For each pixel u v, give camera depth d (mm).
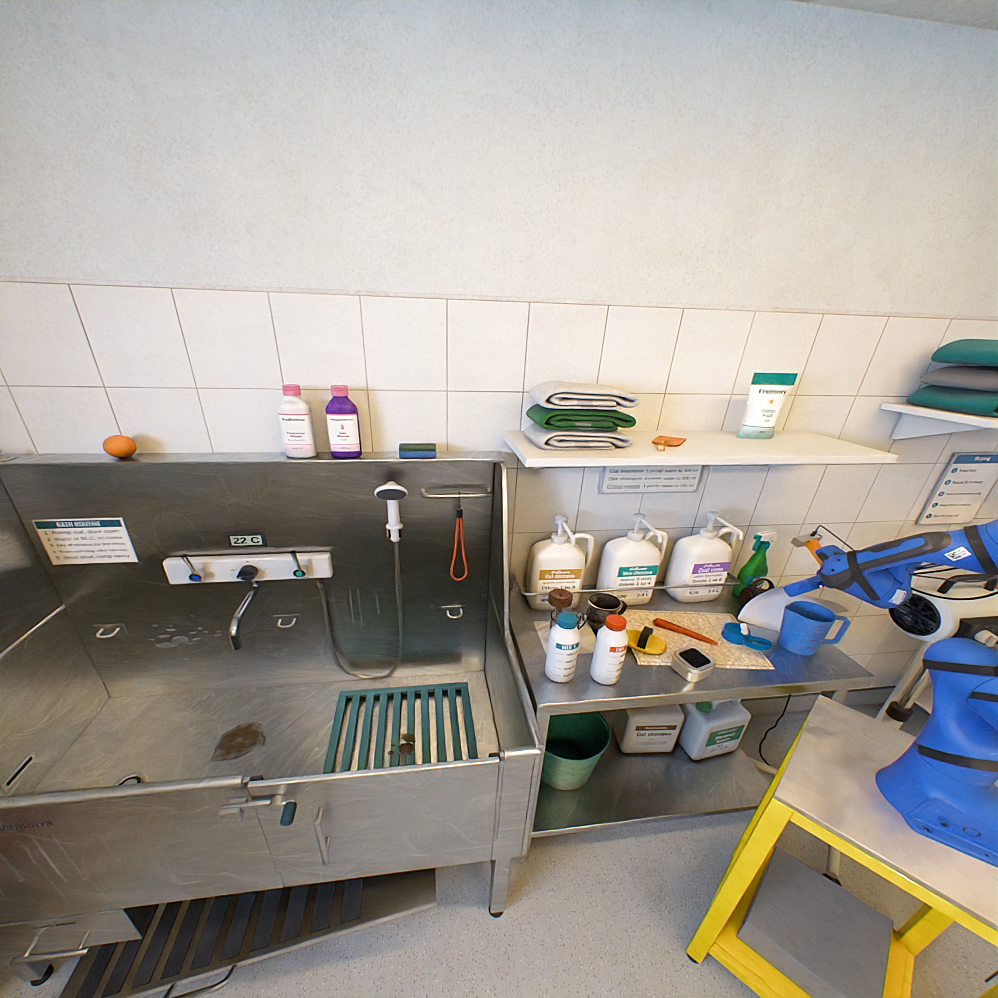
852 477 1506
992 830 789
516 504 1386
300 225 990
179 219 958
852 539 1636
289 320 1072
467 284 1088
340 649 1536
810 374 1313
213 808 862
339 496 1276
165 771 1264
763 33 942
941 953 1268
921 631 1213
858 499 1554
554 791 1494
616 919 1320
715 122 1002
